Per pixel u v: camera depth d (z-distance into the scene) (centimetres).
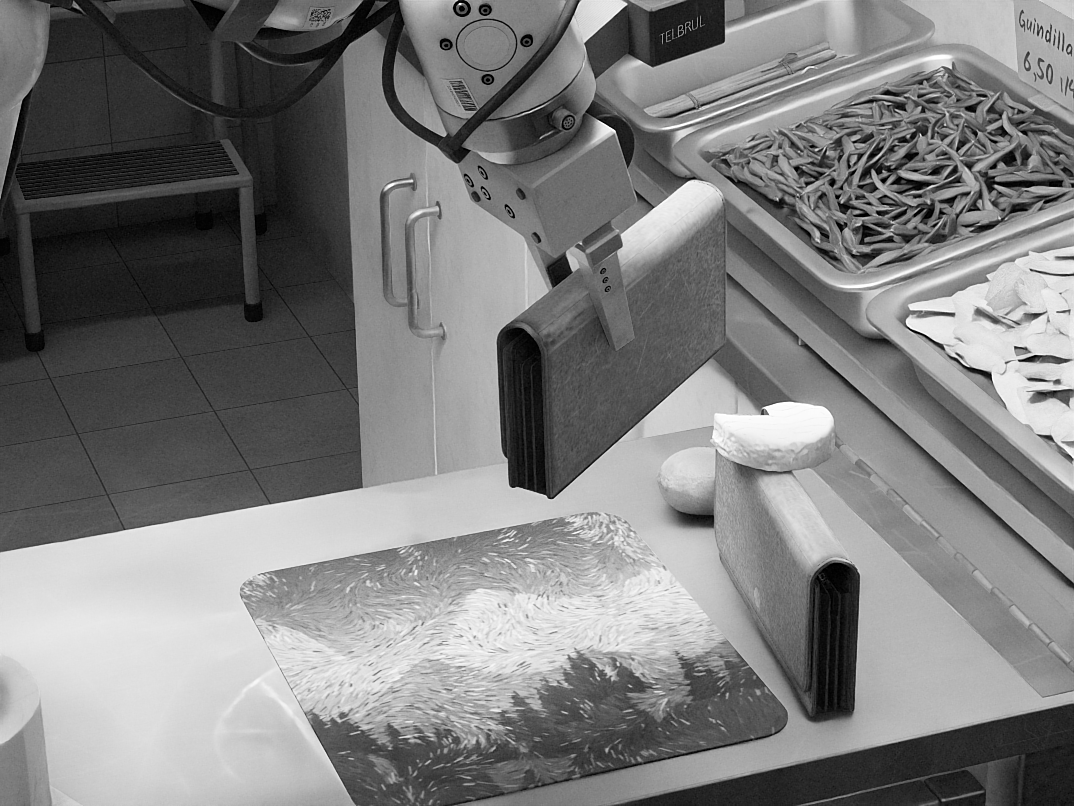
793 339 199.7
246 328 423.3
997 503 172.4
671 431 218.7
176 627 163.8
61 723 154.4
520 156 132.9
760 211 201.3
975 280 187.5
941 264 189.4
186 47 452.7
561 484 142.0
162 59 452.1
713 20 134.5
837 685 154.2
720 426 160.6
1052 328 177.9
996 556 169.9
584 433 142.8
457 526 174.7
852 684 153.2
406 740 152.0
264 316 427.3
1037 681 156.7
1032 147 200.9
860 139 205.7
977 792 158.6
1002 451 175.9
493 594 166.5
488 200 137.8
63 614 165.3
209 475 378.8
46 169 419.0
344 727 153.3
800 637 152.7
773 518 155.9
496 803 146.6
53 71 446.5
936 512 175.2
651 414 222.4
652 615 163.9
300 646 161.3
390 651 160.6
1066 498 168.4
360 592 166.9
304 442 387.6
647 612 164.3
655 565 169.4
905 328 182.1
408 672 158.5
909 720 153.4
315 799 147.2
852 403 190.0
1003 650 159.8
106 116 452.7
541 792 147.5
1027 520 168.6
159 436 389.9
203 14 127.8
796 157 206.8
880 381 185.6
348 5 125.9
